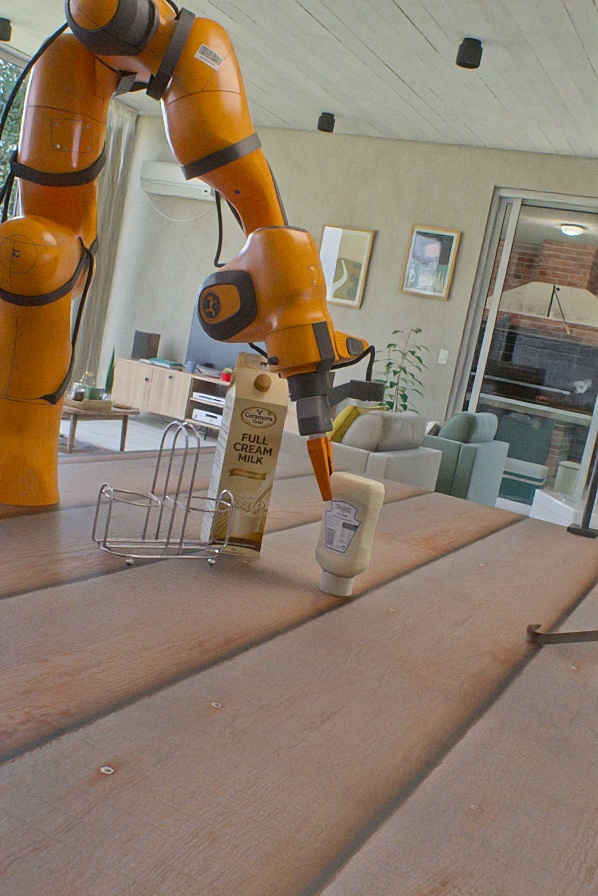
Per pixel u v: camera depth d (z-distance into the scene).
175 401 8.453
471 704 0.870
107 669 0.786
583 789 0.735
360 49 5.742
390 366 7.995
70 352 1.309
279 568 1.218
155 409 8.552
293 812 0.614
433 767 0.722
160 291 9.140
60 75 1.212
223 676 0.820
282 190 8.521
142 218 9.204
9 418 1.268
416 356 7.710
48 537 1.150
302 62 6.268
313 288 1.124
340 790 0.656
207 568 1.151
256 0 5.217
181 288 9.032
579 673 1.025
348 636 0.997
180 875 0.523
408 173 7.990
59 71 1.212
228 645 0.899
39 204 1.290
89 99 1.229
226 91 1.164
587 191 7.350
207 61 1.154
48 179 1.235
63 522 1.236
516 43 5.093
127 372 8.675
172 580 1.073
